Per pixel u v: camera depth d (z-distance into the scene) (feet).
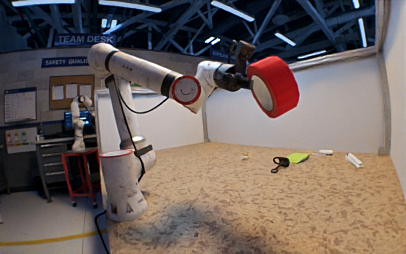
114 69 1.473
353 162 2.081
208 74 1.611
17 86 5.607
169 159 4.185
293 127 3.918
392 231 0.598
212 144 6.114
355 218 0.949
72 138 6.139
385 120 2.028
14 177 5.328
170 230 1.292
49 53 6.742
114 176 1.429
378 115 2.214
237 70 1.336
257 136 4.899
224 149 4.956
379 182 1.316
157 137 5.751
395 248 0.454
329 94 3.077
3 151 4.993
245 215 1.451
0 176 4.685
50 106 6.958
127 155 1.532
